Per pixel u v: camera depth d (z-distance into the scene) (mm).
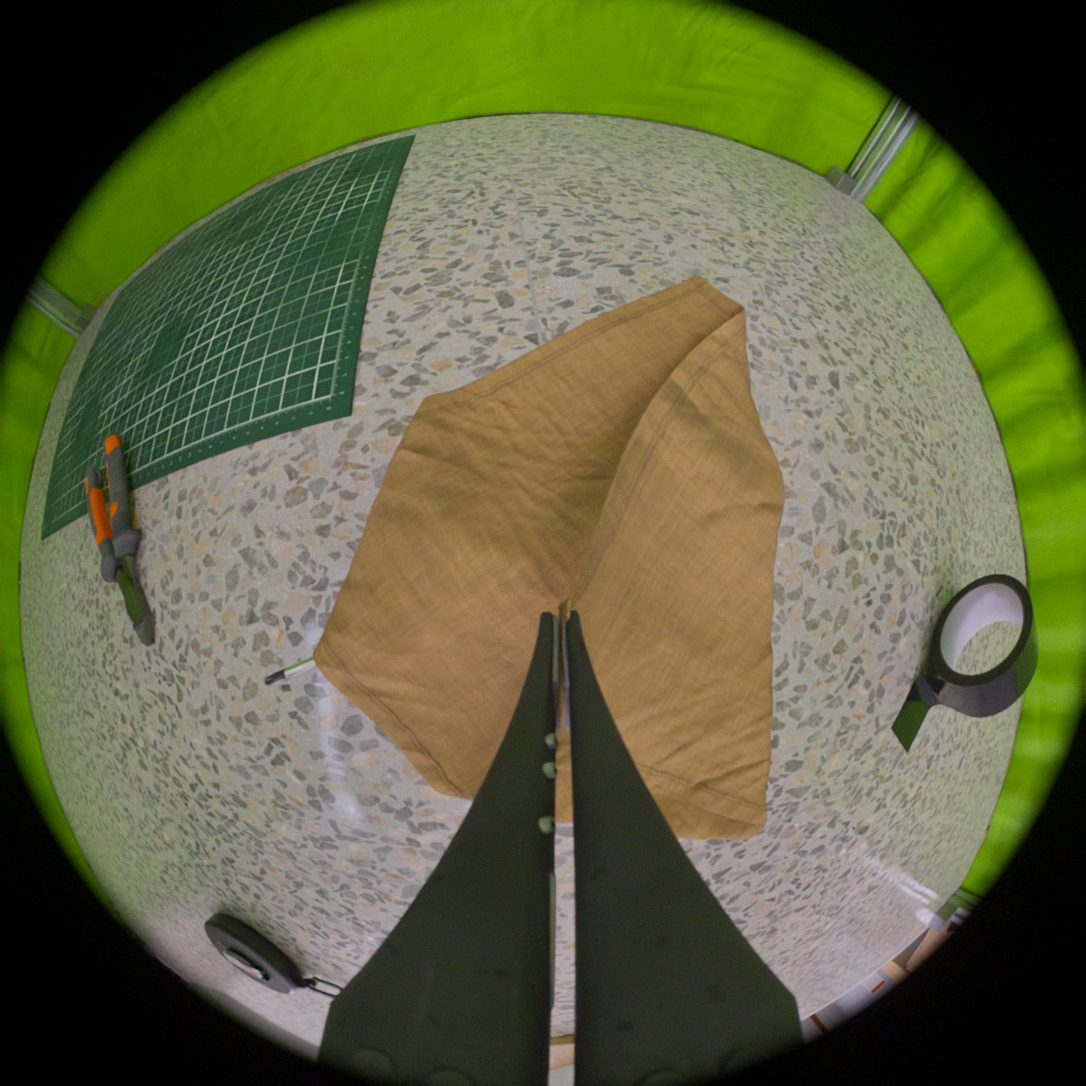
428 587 143
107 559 143
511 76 196
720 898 137
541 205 211
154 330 197
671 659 143
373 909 133
